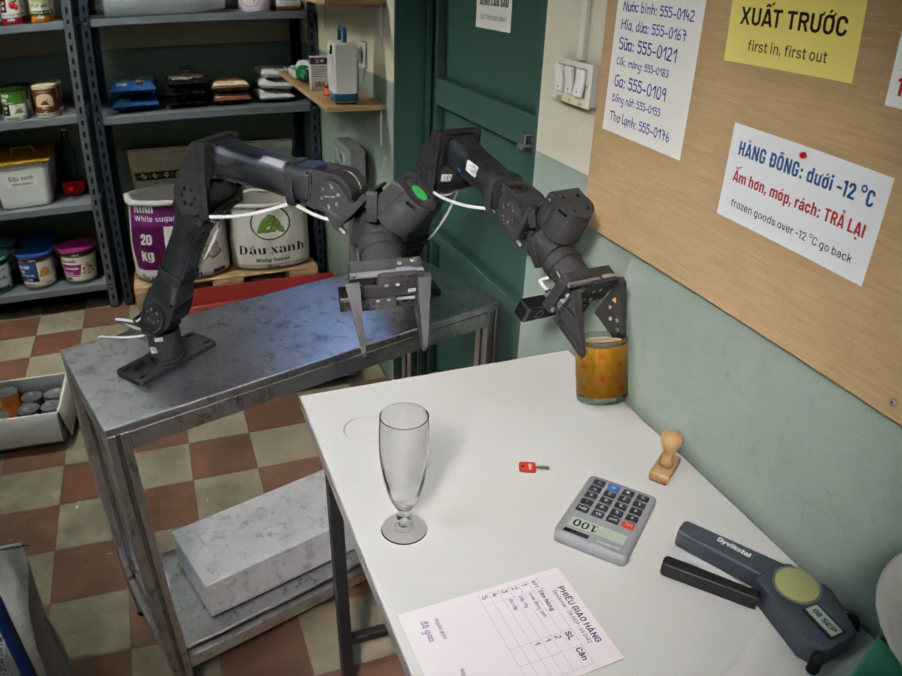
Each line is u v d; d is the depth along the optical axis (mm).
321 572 1637
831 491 809
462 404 1183
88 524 1936
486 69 1826
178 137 3350
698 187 935
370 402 1179
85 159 2834
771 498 907
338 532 1300
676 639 769
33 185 2842
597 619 794
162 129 3304
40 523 1924
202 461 2218
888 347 697
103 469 1452
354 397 1190
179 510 2012
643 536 917
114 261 3347
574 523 909
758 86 804
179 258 1147
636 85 1020
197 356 1321
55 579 1746
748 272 874
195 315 1473
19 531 1888
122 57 3085
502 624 781
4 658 1166
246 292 3112
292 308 1517
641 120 1024
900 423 694
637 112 1030
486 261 2020
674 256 1007
